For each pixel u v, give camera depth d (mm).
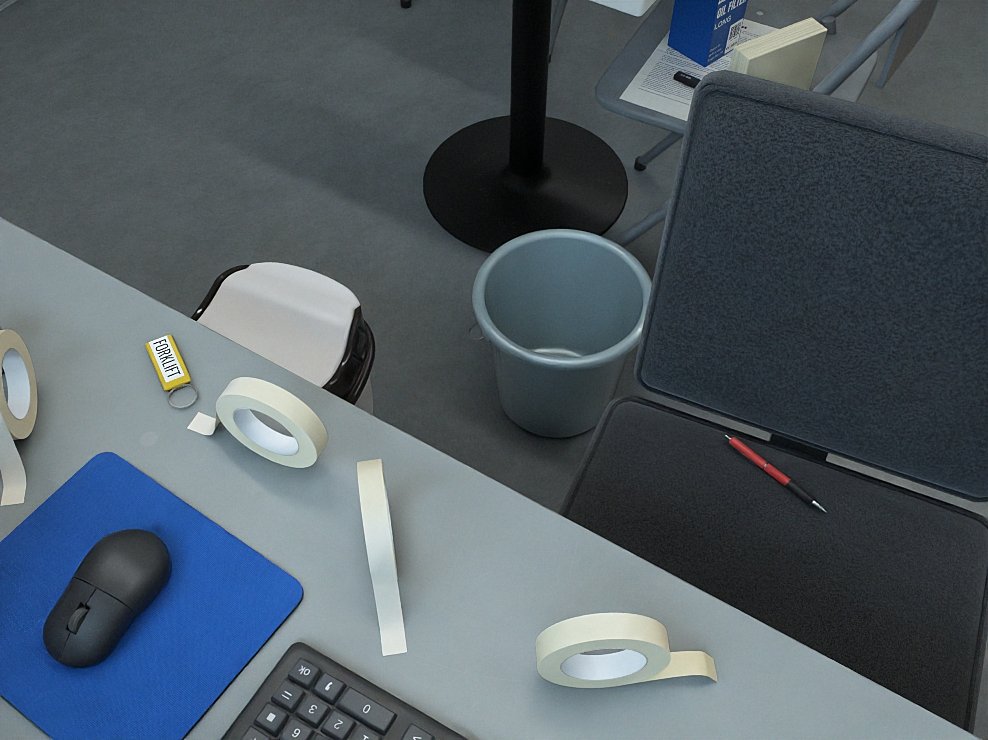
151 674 734
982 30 2451
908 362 1012
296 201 2086
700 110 924
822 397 1088
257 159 2164
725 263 1019
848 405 1079
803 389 1092
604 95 1579
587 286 1722
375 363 1831
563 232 1655
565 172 2113
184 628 756
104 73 2343
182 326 938
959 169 853
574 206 2057
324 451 855
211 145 2191
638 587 781
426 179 2114
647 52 1646
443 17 2480
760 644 753
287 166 2151
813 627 1039
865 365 1035
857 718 720
